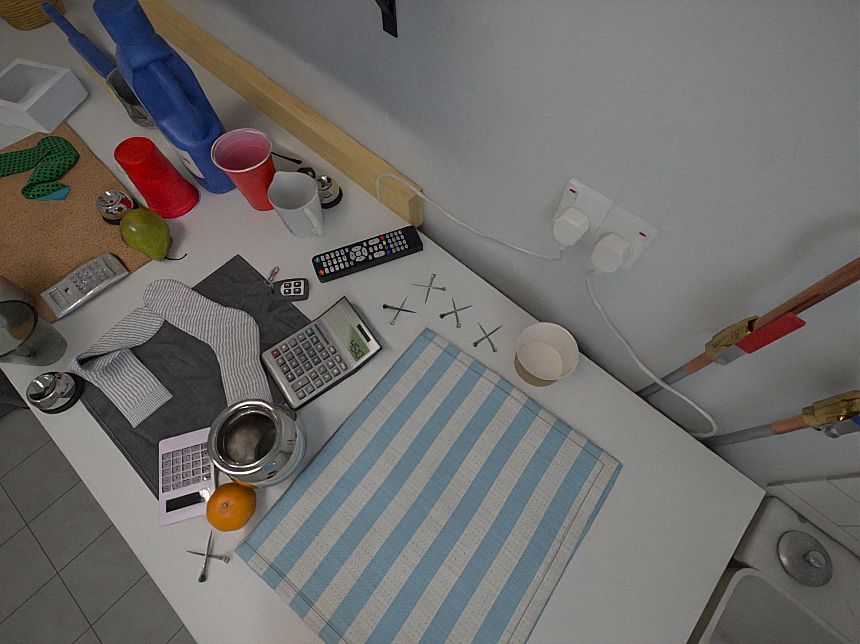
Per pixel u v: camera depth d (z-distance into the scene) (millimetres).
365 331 666
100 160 849
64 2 1073
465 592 535
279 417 525
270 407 530
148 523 577
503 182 597
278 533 562
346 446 609
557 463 601
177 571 553
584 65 406
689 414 668
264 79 872
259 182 733
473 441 614
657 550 566
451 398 640
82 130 889
